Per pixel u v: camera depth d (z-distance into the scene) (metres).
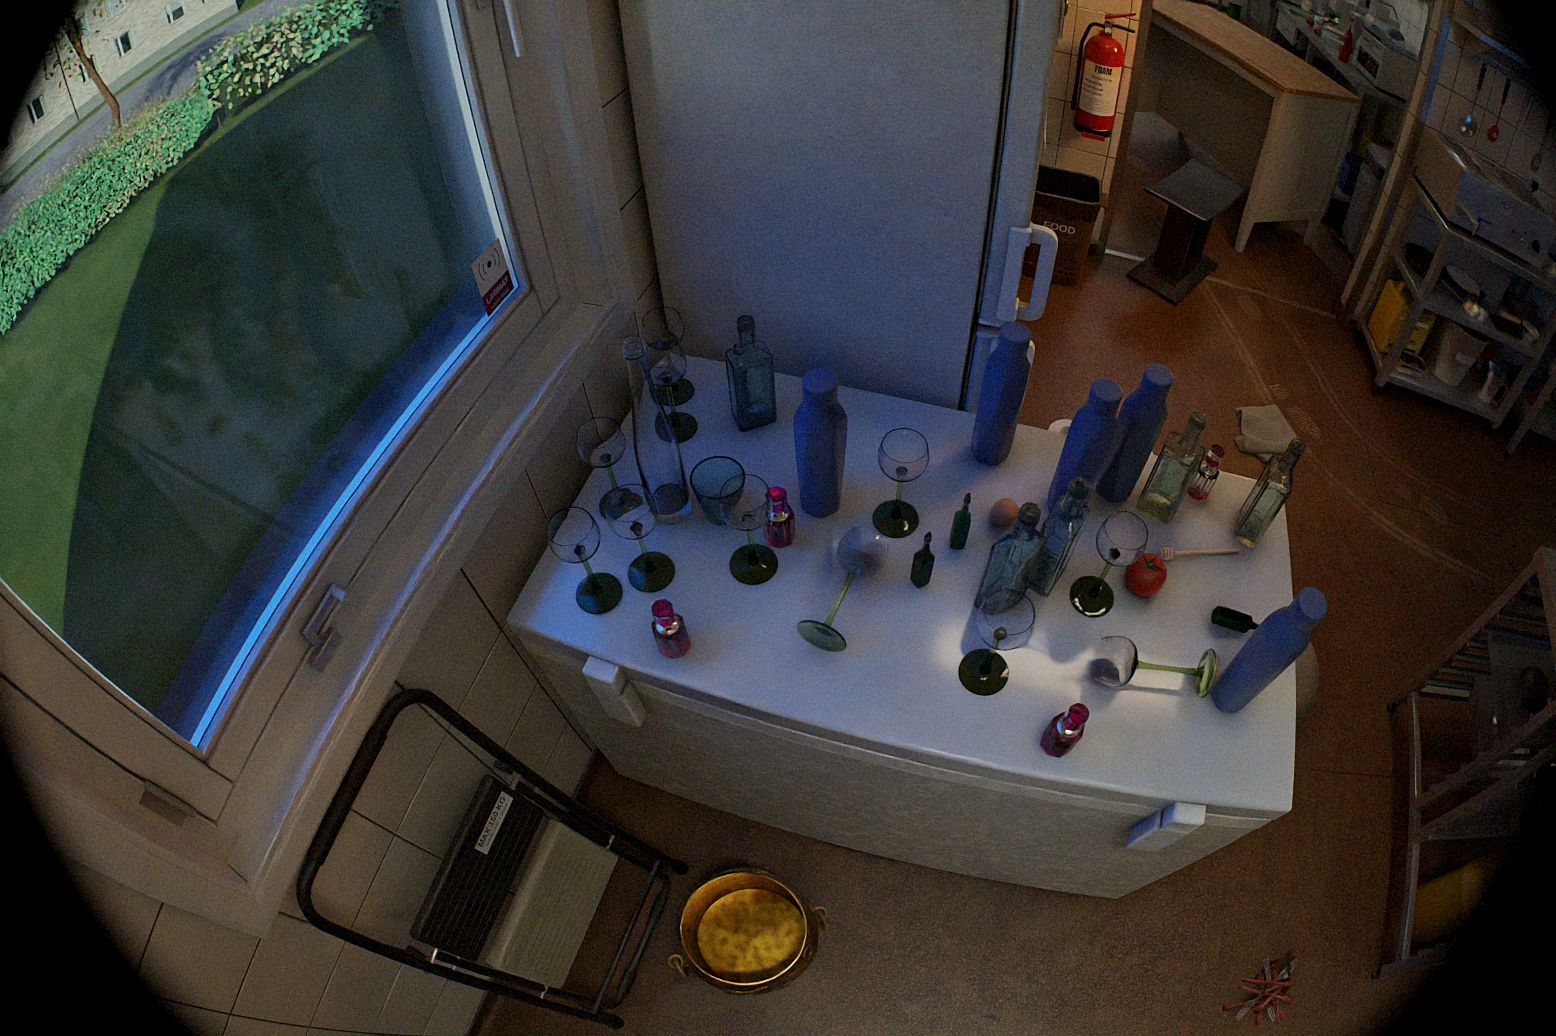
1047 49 0.867
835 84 1.011
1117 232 3.126
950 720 0.949
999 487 1.205
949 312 1.250
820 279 1.288
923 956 1.348
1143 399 1.019
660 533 1.170
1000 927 1.377
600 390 1.351
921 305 1.259
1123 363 2.546
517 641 1.229
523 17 0.919
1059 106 2.561
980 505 1.183
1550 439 2.191
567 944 1.136
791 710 0.971
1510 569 1.790
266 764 0.729
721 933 1.402
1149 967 1.251
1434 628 1.709
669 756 1.340
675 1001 1.291
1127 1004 1.198
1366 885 1.243
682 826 1.580
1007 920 1.386
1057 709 0.946
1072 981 1.262
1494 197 1.607
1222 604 1.029
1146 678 0.963
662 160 1.202
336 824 0.765
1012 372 1.084
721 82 1.062
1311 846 1.365
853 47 0.959
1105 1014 1.191
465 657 1.079
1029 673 0.986
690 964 1.197
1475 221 1.659
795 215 1.207
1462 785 1.093
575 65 0.983
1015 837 1.132
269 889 0.635
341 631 0.869
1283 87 2.377
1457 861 1.186
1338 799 1.432
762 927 1.411
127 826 0.445
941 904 1.429
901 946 1.368
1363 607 1.807
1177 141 3.852
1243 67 2.586
